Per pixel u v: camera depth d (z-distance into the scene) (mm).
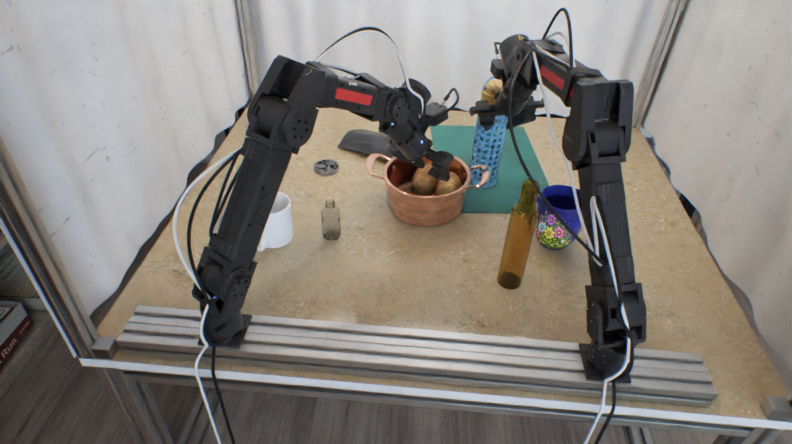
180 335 896
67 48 849
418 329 922
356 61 1606
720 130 1207
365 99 908
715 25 1260
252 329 908
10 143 741
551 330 985
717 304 1054
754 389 902
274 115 771
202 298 859
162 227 2272
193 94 1292
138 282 1038
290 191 1294
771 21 1051
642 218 1265
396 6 1497
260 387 928
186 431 1321
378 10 1519
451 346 896
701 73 1314
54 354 1750
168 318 928
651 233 1222
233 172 1348
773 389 904
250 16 1518
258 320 924
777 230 989
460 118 1625
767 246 1015
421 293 1045
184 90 1255
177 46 1196
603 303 804
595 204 793
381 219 1223
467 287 1063
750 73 1111
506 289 1063
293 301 1016
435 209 1169
